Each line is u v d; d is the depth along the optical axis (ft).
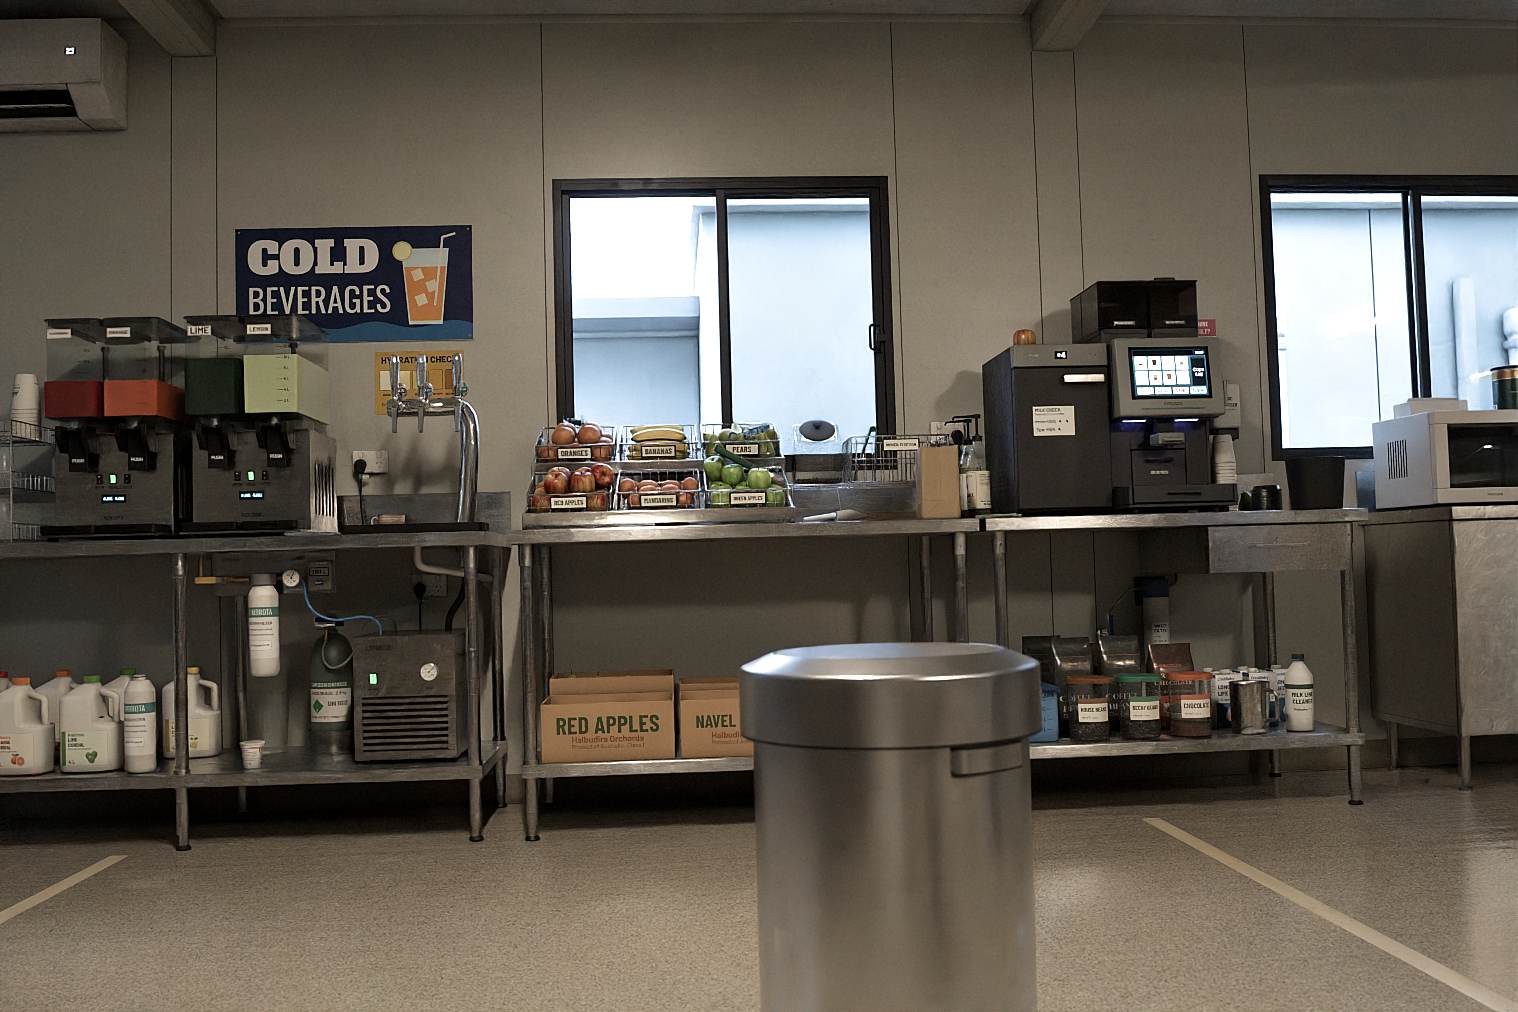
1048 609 15.354
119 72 14.672
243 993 8.260
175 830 13.703
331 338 14.948
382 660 13.088
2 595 14.624
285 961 8.941
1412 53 15.919
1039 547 15.377
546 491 13.127
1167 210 15.641
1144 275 15.590
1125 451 14.012
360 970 8.708
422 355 13.545
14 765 12.766
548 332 15.120
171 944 9.402
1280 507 14.148
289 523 13.154
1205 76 15.739
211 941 9.466
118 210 14.877
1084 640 14.172
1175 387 13.613
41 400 14.738
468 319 15.054
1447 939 8.651
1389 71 15.890
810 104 15.424
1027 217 15.530
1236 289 15.654
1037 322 15.485
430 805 14.810
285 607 14.815
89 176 14.872
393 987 8.333
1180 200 15.656
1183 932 9.061
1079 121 15.618
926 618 14.970
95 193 14.869
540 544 13.888
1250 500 14.831
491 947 9.187
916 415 15.351
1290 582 15.548
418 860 12.038
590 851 12.256
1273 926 9.123
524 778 12.822
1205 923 9.262
